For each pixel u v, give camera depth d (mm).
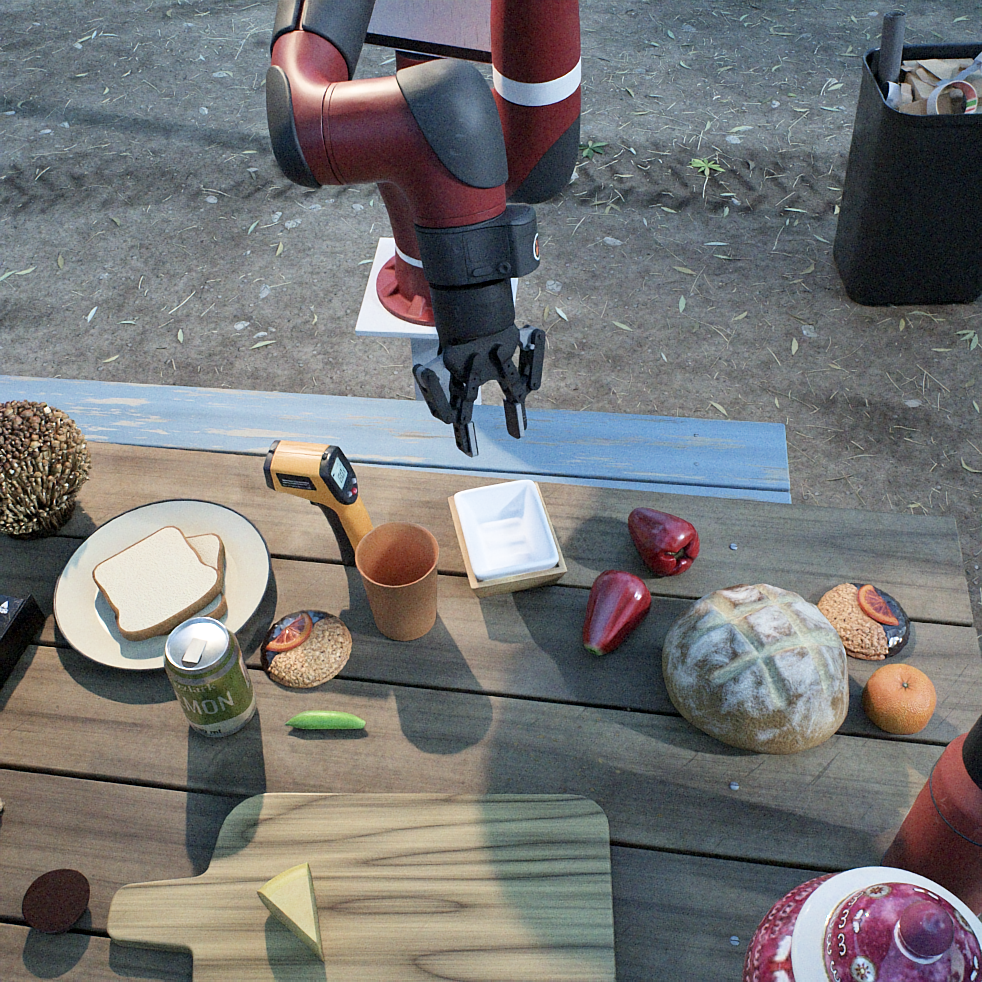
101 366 2532
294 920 857
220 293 2695
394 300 1742
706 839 952
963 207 2372
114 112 3278
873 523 1178
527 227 957
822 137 3076
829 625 1006
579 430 1713
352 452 1696
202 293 2696
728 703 961
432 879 918
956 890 819
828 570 1139
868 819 960
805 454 2283
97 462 1271
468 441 1067
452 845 937
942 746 1005
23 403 1171
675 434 1701
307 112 936
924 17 3521
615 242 2782
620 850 948
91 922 920
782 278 2671
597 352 2514
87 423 1755
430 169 925
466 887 912
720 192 2918
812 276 2674
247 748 1023
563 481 1644
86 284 2735
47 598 1144
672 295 2641
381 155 930
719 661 972
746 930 901
